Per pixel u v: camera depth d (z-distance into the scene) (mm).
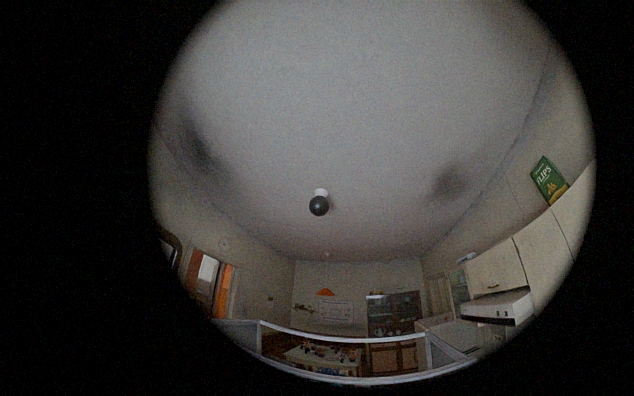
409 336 590
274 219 1461
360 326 2063
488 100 639
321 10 365
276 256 2392
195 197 973
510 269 513
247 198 1166
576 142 323
